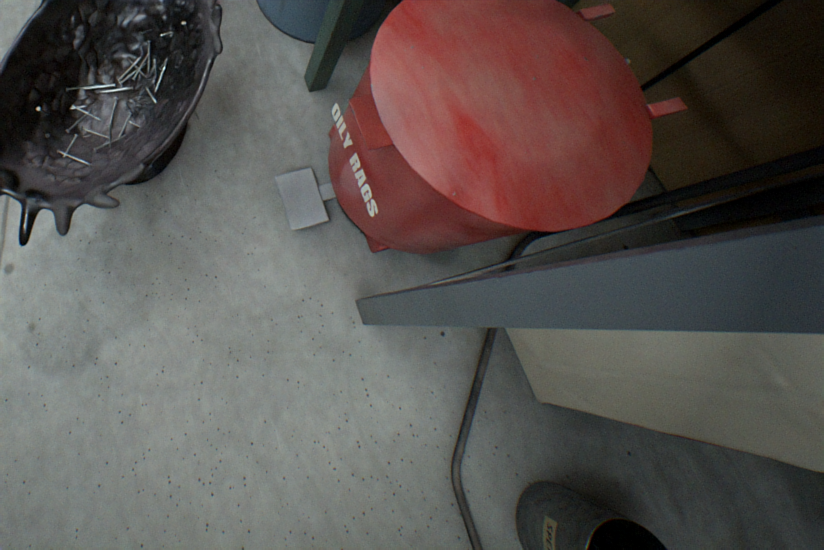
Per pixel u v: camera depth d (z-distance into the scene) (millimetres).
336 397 702
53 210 583
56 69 721
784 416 381
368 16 930
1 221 818
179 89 686
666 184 827
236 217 821
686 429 469
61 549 625
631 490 652
